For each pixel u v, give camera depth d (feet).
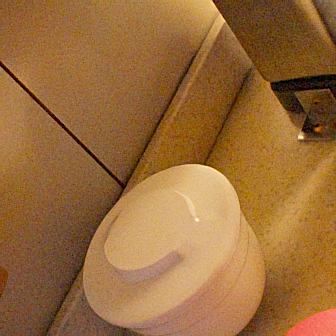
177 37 1.791
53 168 1.463
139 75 1.675
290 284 1.370
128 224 1.289
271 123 1.752
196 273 1.136
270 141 1.707
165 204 1.259
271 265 1.434
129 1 1.647
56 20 1.469
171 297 1.135
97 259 1.330
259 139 1.739
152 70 1.713
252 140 1.753
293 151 1.630
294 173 1.577
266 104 1.819
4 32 1.363
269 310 1.359
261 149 1.707
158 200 1.281
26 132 1.406
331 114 1.621
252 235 1.290
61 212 1.480
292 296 1.347
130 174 1.651
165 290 1.153
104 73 1.582
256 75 1.939
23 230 1.401
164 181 1.366
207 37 1.862
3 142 1.362
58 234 1.474
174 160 1.704
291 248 1.432
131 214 1.304
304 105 1.647
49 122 1.454
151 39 1.710
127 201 1.401
